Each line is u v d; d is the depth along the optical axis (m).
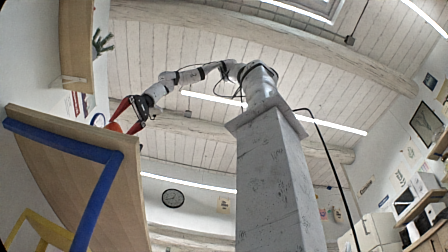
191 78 1.047
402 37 1.696
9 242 0.328
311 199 0.341
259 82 0.609
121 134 0.614
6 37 0.452
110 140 0.594
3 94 0.519
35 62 0.694
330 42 1.809
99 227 0.971
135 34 2.012
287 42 1.772
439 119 1.570
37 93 0.764
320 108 2.607
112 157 0.590
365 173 2.731
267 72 0.710
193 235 3.115
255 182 0.354
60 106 0.996
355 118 2.675
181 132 2.815
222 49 2.122
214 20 1.689
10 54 0.508
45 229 0.469
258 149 0.406
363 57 1.843
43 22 0.657
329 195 4.164
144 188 3.398
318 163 3.547
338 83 2.290
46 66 0.789
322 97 2.472
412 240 1.178
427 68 1.792
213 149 3.436
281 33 1.734
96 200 0.469
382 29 1.696
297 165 0.370
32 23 0.583
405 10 1.464
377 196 2.359
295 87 2.405
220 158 3.617
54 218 0.977
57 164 0.684
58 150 0.636
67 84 0.973
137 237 0.981
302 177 0.359
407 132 2.073
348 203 4.069
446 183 1.337
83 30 0.810
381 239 1.549
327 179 3.970
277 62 2.183
